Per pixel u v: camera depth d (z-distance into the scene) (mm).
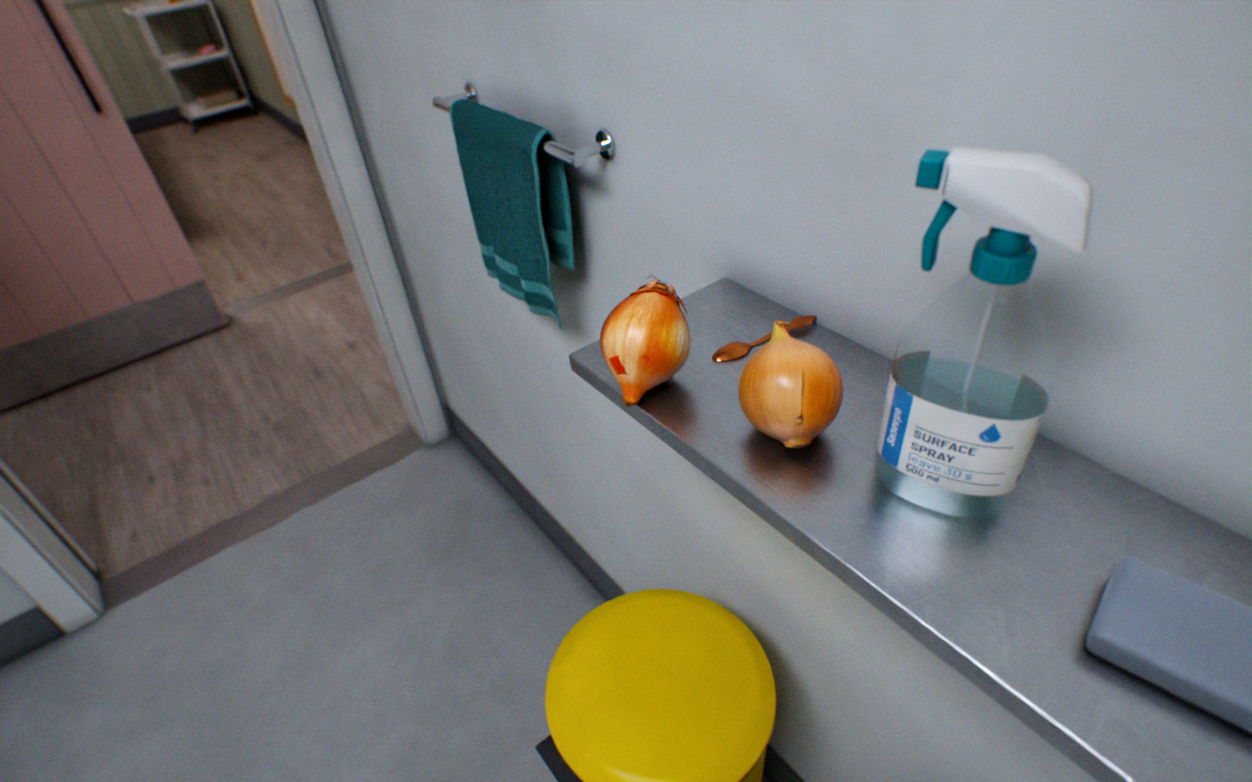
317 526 1929
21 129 2181
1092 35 398
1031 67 430
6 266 2316
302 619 1693
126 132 2341
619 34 730
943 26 462
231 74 5385
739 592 1080
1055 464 512
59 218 2341
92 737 1507
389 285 1811
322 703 1518
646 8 680
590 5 747
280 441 2233
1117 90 400
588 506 1475
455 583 1736
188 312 2721
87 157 2310
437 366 2001
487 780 1360
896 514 490
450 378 1941
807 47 554
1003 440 428
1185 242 406
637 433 1125
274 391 2452
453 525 1886
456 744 1421
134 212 2461
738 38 606
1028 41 425
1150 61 382
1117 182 420
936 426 443
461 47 1028
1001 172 356
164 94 5262
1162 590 401
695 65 662
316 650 1622
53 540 1687
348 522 1930
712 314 710
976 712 747
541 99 912
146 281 2584
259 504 2018
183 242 2598
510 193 944
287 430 2273
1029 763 714
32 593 1625
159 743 1481
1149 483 486
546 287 1010
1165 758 353
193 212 3881
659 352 575
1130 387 468
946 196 377
